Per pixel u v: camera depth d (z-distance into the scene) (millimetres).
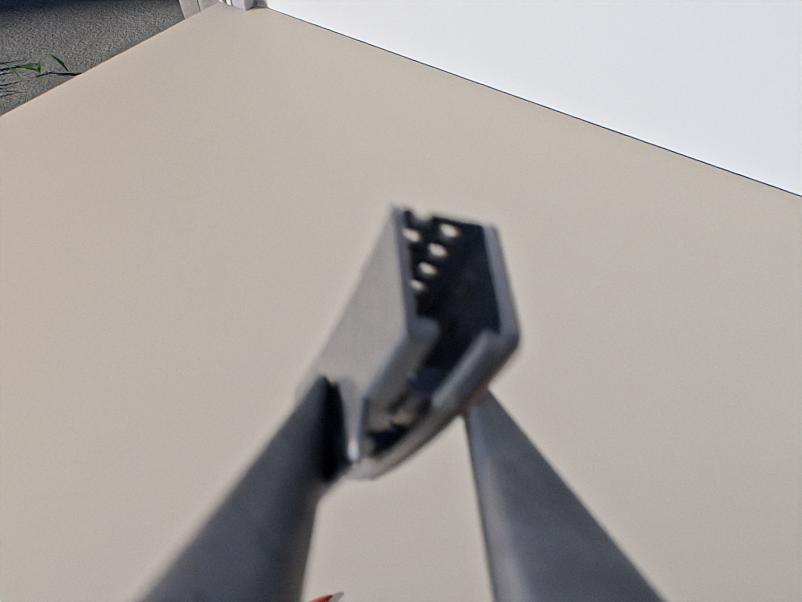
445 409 125
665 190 652
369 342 117
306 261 578
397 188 649
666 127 680
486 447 112
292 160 677
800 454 457
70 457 449
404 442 139
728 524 423
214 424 467
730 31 577
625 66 659
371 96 762
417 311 147
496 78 764
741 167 663
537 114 741
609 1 621
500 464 107
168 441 458
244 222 612
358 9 814
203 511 424
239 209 624
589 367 505
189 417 471
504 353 109
